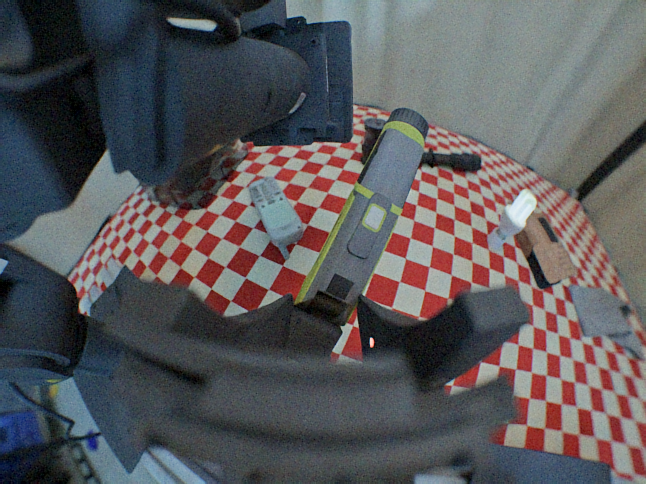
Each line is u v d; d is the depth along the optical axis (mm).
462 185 363
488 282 242
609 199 250
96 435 106
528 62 238
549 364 149
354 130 483
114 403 109
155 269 274
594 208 301
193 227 320
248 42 56
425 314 228
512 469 72
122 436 91
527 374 151
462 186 361
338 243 139
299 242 295
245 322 65
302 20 84
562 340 161
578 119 243
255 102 68
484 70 326
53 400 493
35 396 405
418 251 279
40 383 56
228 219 326
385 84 514
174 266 277
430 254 276
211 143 61
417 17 297
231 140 79
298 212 327
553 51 187
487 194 349
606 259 224
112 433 95
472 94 397
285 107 99
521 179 393
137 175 59
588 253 241
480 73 337
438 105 480
